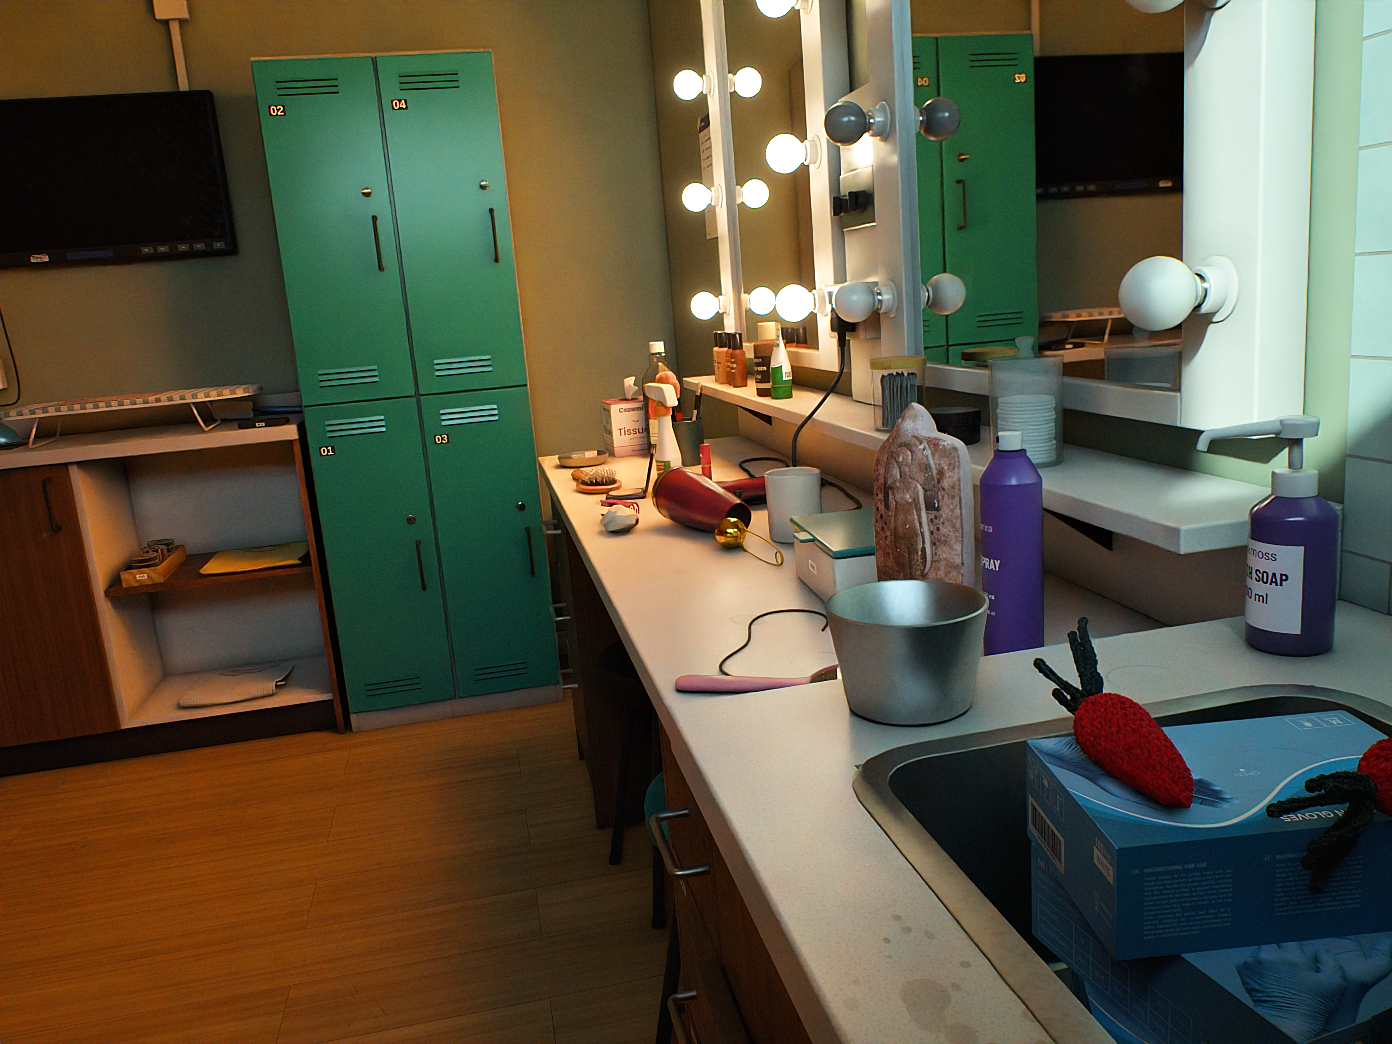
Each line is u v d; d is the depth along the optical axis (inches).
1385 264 29.98
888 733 26.07
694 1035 46.72
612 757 92.23
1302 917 18.84
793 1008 22.01
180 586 114.14
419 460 114.88
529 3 125.12
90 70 116.90
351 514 114.42
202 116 117.22
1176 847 18.45
